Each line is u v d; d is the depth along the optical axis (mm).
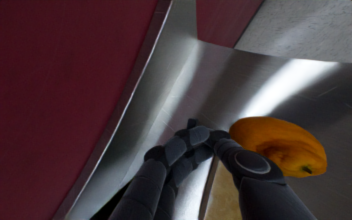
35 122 88
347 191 136
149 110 177
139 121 168
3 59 68
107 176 176
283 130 102
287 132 100
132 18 104
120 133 142
